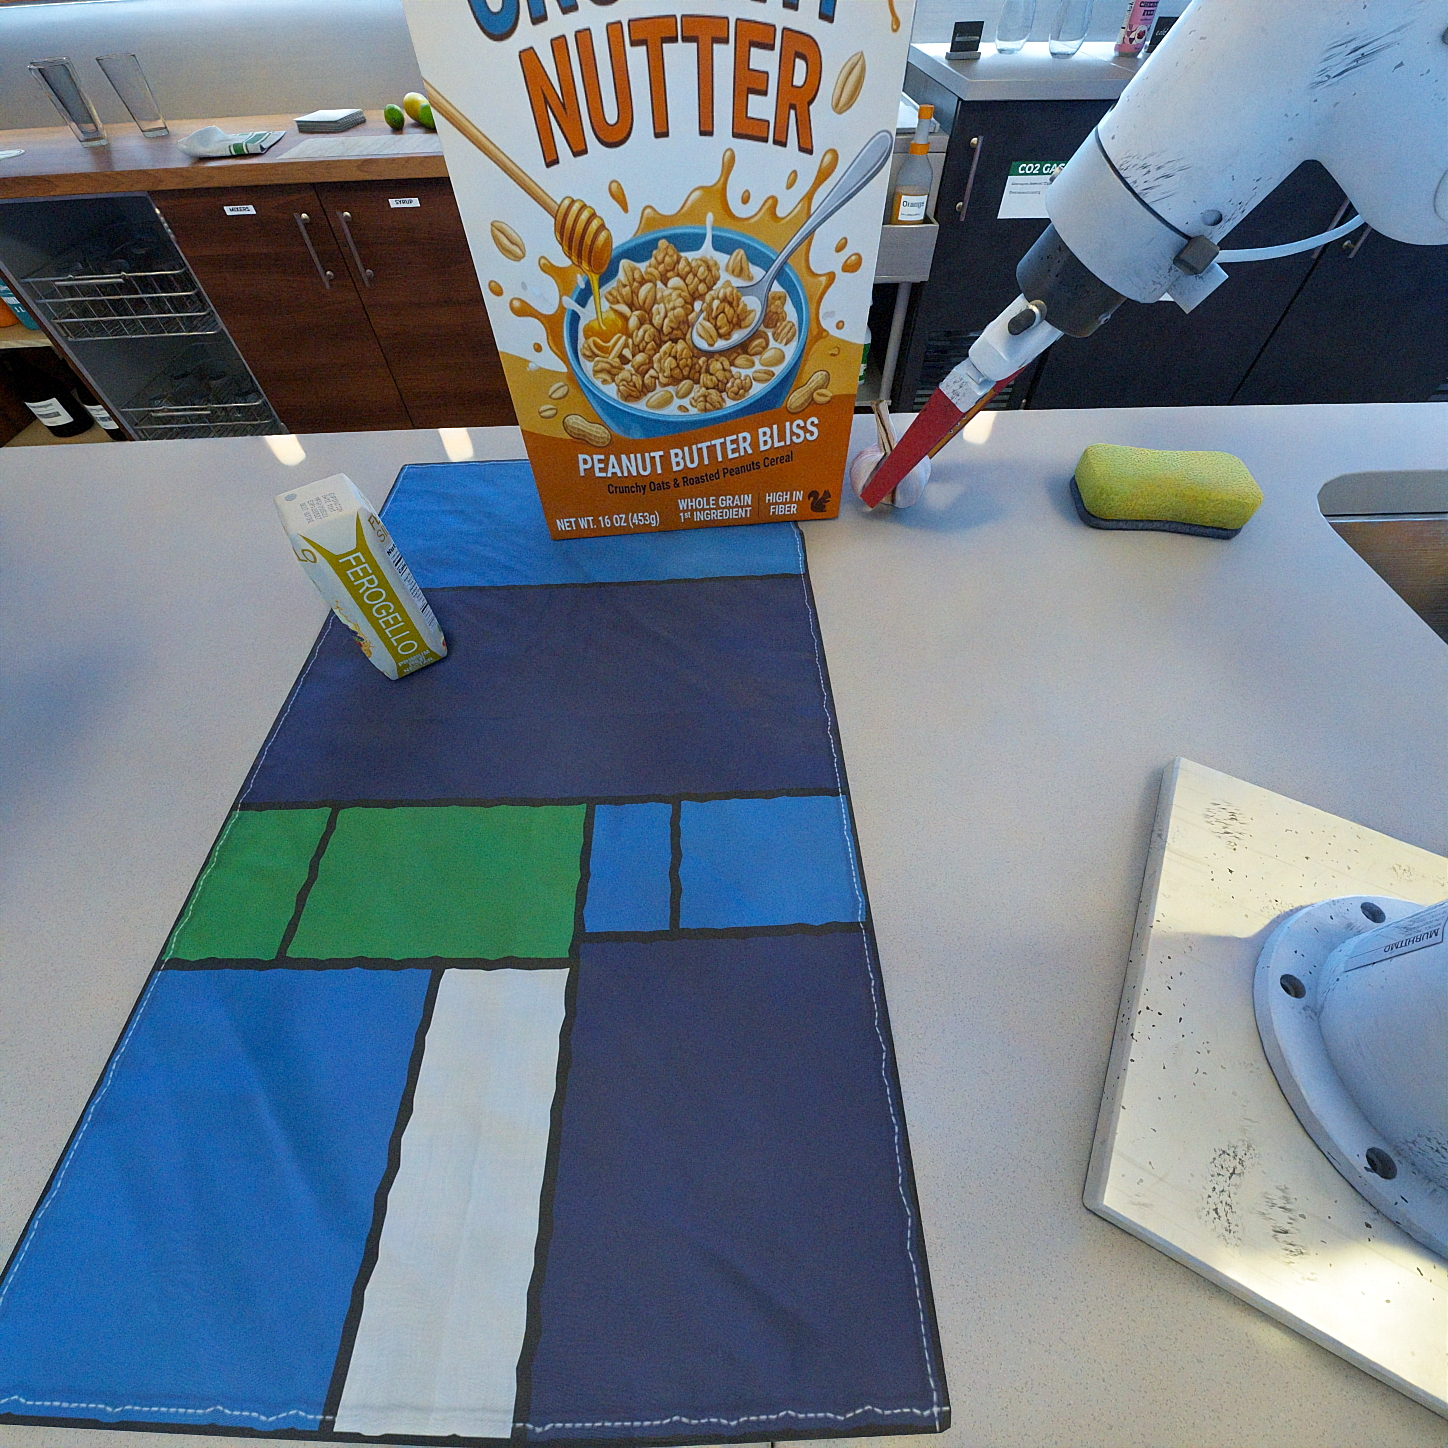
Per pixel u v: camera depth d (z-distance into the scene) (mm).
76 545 441
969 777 314
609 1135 225
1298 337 1757
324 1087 235
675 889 280
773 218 299
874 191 294
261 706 349
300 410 1862
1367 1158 204
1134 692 346
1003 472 477
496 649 371
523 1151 222
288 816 305
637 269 310
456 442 515
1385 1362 176
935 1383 185
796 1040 243
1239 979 241
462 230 1525
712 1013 249
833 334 344
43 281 1649
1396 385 1874
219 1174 219
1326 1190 201
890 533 433
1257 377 1846
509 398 1858
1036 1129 225
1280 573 404
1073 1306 196
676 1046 242
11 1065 241
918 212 1474
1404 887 262
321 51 1632
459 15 236
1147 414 527
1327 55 206
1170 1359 188
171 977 260
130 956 266
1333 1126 203
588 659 365
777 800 307
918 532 434
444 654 363
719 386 360
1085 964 259
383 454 505
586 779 316
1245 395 1889
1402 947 201
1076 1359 188
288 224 1500
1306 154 237
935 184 1501
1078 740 327
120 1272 203
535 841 295
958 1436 179
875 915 273
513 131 264
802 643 370
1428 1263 189
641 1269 202
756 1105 230
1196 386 1864
